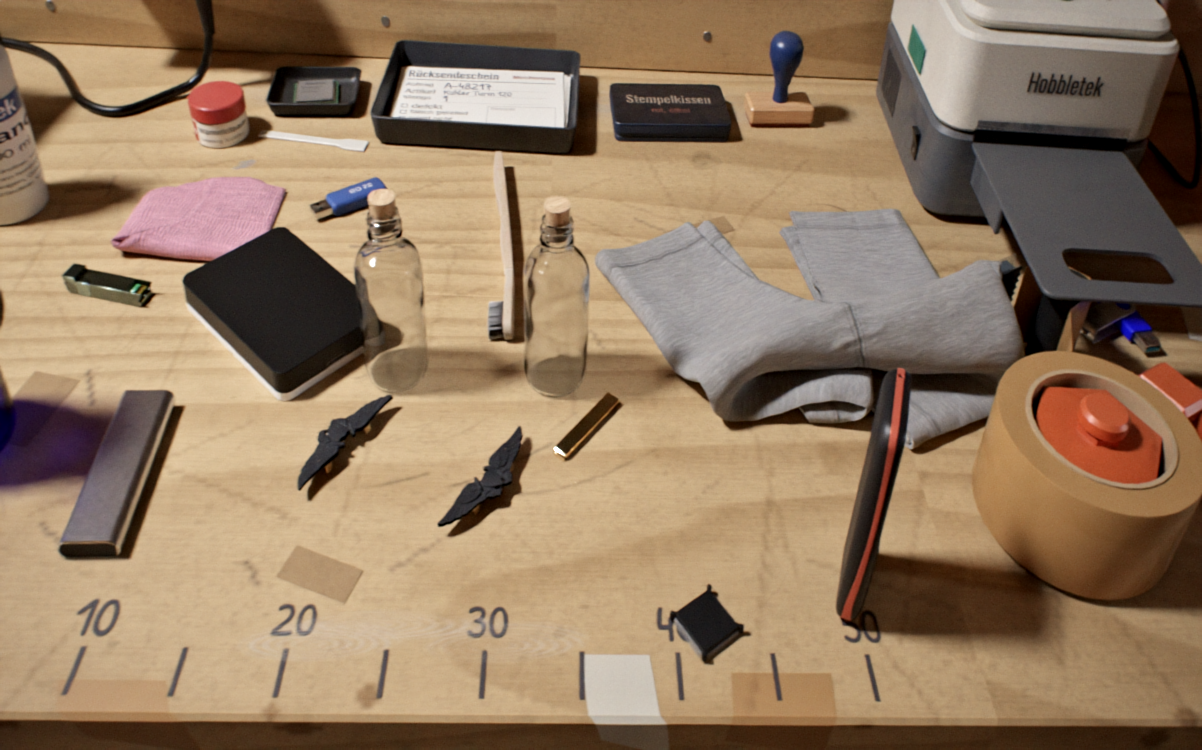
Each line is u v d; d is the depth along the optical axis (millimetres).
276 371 563
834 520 532
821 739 453
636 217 729
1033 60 678
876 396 591
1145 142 718
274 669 451
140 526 504
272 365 567
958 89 695
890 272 683
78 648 453
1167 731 459
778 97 830
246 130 776
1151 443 507
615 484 542
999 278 594
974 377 607
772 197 759
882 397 438
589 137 809
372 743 445
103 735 436
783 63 807
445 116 805
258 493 523
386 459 545
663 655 467
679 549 512
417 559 499
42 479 522
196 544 498
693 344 608
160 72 846
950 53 694
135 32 868
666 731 447
